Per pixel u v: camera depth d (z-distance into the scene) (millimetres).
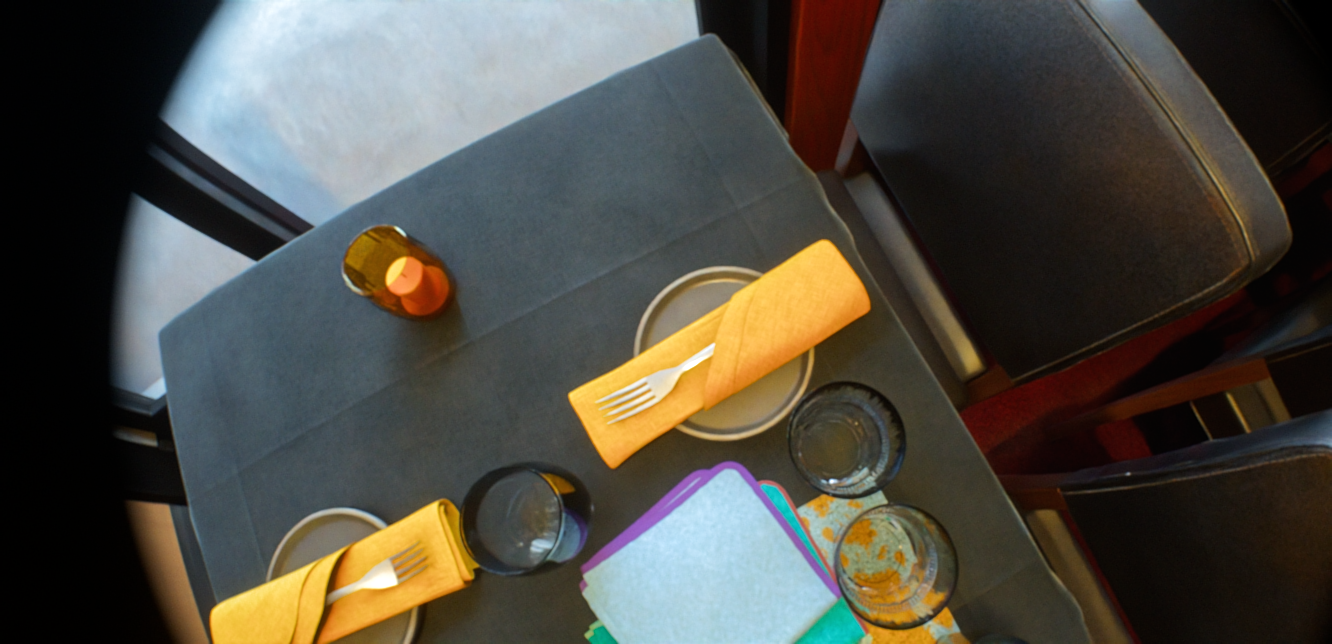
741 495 489
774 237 557
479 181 576
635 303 542
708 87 599
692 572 461
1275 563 399
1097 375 1284
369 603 452
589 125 590
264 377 530
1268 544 401
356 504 500
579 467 507
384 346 535
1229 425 814
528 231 562
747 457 507
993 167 552
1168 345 1298
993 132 532
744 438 500
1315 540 359
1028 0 438
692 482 500
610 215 564
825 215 562
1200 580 484
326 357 534
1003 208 564
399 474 506
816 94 1078
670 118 590
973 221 616
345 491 503
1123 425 1256
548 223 563
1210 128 379
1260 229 364
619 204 567
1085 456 1241
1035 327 600
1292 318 829
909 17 568
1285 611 399
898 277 844
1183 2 550
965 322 1316
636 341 514
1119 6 405
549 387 524
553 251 556
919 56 580
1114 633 724
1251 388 800
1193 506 465
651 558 471
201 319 546
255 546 490
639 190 571
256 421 519
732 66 605
